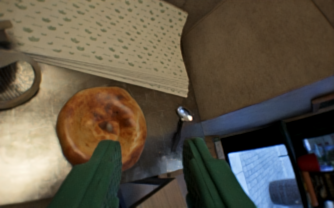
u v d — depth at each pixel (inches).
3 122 9.30
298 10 17.16
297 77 16.76
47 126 11.21
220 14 26.50
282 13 18.65
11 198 8.13
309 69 15.88
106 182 2.12
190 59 30.73
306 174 42.60
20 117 10.15
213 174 2.24
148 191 48.94
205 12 28.77
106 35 18.19
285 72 17.83
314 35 15.70
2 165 8.45
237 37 23.47
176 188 22.86
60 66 13.52
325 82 16.30
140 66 20.34
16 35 11.27
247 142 61.94
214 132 50.24
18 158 9.22
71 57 14.17
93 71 15.74
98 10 18.75
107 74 16.80
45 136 10.87
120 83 17.67
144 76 20.33
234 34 23.93
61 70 13.53
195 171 2.39
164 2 24.69
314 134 45.54
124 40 20.00
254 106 21.81
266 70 19.62
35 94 11.38
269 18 19.94
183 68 27.80
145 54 21.93
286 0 18.33
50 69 12.87
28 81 11.31
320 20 15.27
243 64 22.21
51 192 9.78
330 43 14.44
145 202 18.75
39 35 12.66
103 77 16.41
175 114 22.24
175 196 22.16
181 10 26.76
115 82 17.25
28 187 8.99
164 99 21.84
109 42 18.12
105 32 18.25
